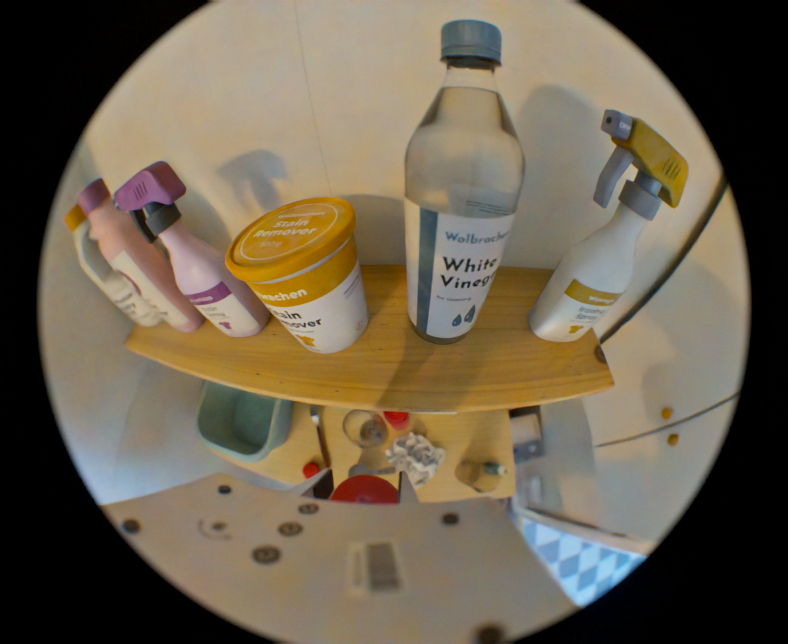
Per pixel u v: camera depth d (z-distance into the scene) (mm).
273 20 56
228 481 58
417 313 186
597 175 152
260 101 124
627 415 278
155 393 313
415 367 198
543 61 78
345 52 97
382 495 101
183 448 354
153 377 317
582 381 165
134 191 74
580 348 190
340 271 146
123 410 203
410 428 499
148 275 151
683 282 163
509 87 110
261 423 504
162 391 338
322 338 184
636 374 280
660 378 207
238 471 550
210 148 152
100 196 69
